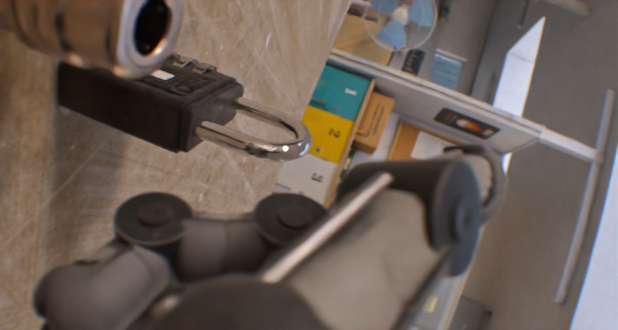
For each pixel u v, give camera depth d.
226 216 0.072
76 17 0.061
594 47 2.787
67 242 0.150
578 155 2.286
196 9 0.184
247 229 0.068
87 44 0.064
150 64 0.075
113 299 0.053
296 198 0.077
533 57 4.912
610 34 2.604
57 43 0.065
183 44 0.186
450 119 2.593
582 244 2.165
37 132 0.115
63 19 0.062
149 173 0.202
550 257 2.454
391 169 0.054
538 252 2.630
